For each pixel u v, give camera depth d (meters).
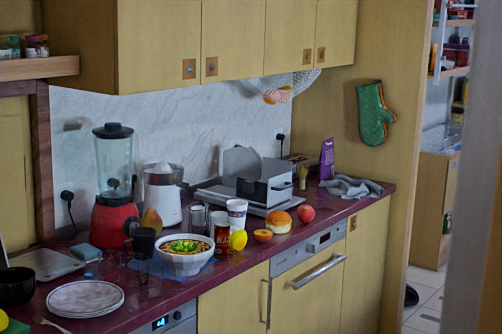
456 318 0.450
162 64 2.093
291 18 2.657
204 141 2.884
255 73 2.518
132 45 1.973
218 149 2.977
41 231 2.252
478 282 0.436
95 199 2.242
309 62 2.831
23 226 2.193
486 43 0.405
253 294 2.307
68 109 2.246
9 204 2.134
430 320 3.738
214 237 2.179
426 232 4.396
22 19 2.049
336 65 3.034
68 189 2.306
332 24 2.937
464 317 0.447
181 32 2.139
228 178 2.887
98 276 2.031
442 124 5.231
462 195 0.432
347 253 2.894
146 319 1.827
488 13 0.401
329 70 3.258
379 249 3.190
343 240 2.834
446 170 4.235
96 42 1.977
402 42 3.012
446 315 0.454
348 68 3.195
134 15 1.958
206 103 2.850
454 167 4.320
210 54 2.279
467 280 0.440
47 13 2.083
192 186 2.869
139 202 2.613
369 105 3.092
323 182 3.041
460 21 4.277
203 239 2.140
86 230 2.409
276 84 3.093
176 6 2.099
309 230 2.521
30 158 2.197
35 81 2.114
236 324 2.250
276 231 2.438
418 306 3.903
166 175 2.401
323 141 3.152
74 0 1.999
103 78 1.988
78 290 1.892
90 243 2.291
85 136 2.328
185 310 2.003
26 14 2.058
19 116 2.106
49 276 1.976
